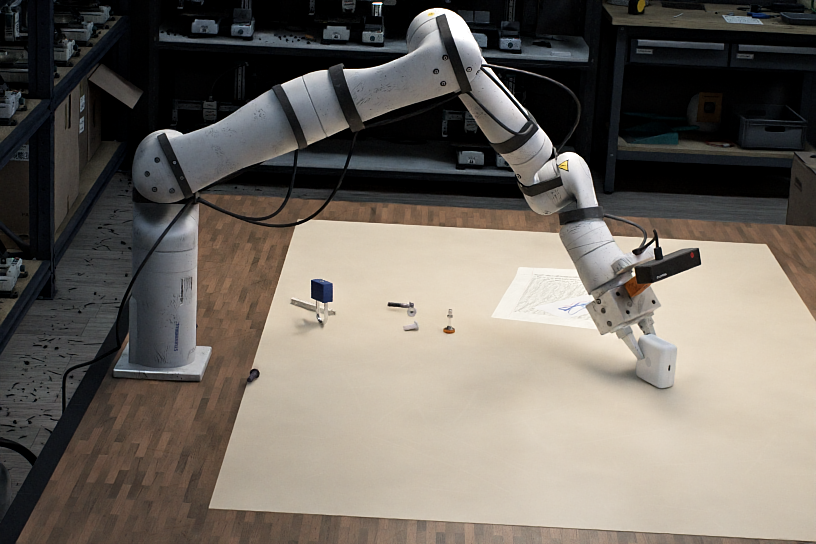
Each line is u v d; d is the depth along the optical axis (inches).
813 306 122.42
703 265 130.77
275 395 100.54
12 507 84.80
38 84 224.68
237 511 85.38
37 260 230.63
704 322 117.60
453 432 96.52
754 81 320.02
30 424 190.44
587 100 291.45
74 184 259.65
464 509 86.88
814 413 102.20
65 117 248.03
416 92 99.22
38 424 190.56
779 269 130.79
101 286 238.54
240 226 134.67
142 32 316.38
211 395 100.11
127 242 259.52
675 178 316.78
